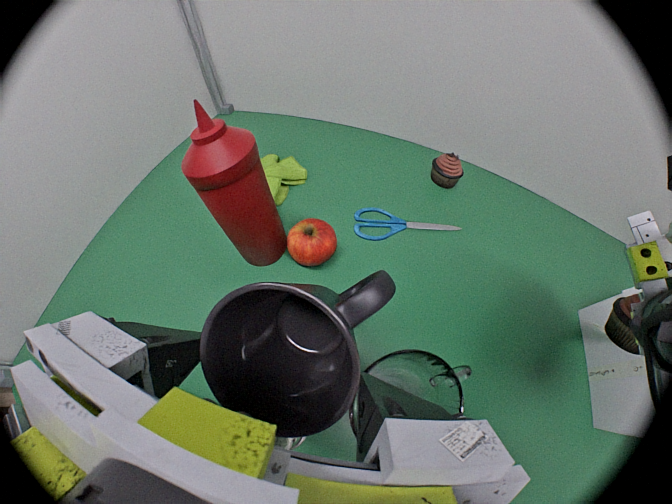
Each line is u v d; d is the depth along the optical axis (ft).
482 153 1.329
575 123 0.782
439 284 1.007
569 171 1.003
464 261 1.057
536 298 0.914
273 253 1.045
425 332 0.902
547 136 0.950
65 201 1.007
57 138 0.818
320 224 0.977
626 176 0.752
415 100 1.278
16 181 0.676
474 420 0.194
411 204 1.255
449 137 1.377
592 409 0.571
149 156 1.558
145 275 1.107
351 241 1.150
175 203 1.381
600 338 0.647
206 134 0.546
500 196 1.276
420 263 1.068
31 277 0.875
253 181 0.698
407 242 1.130
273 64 1.443
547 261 1.013
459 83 1.034
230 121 1.907
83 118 0.919
